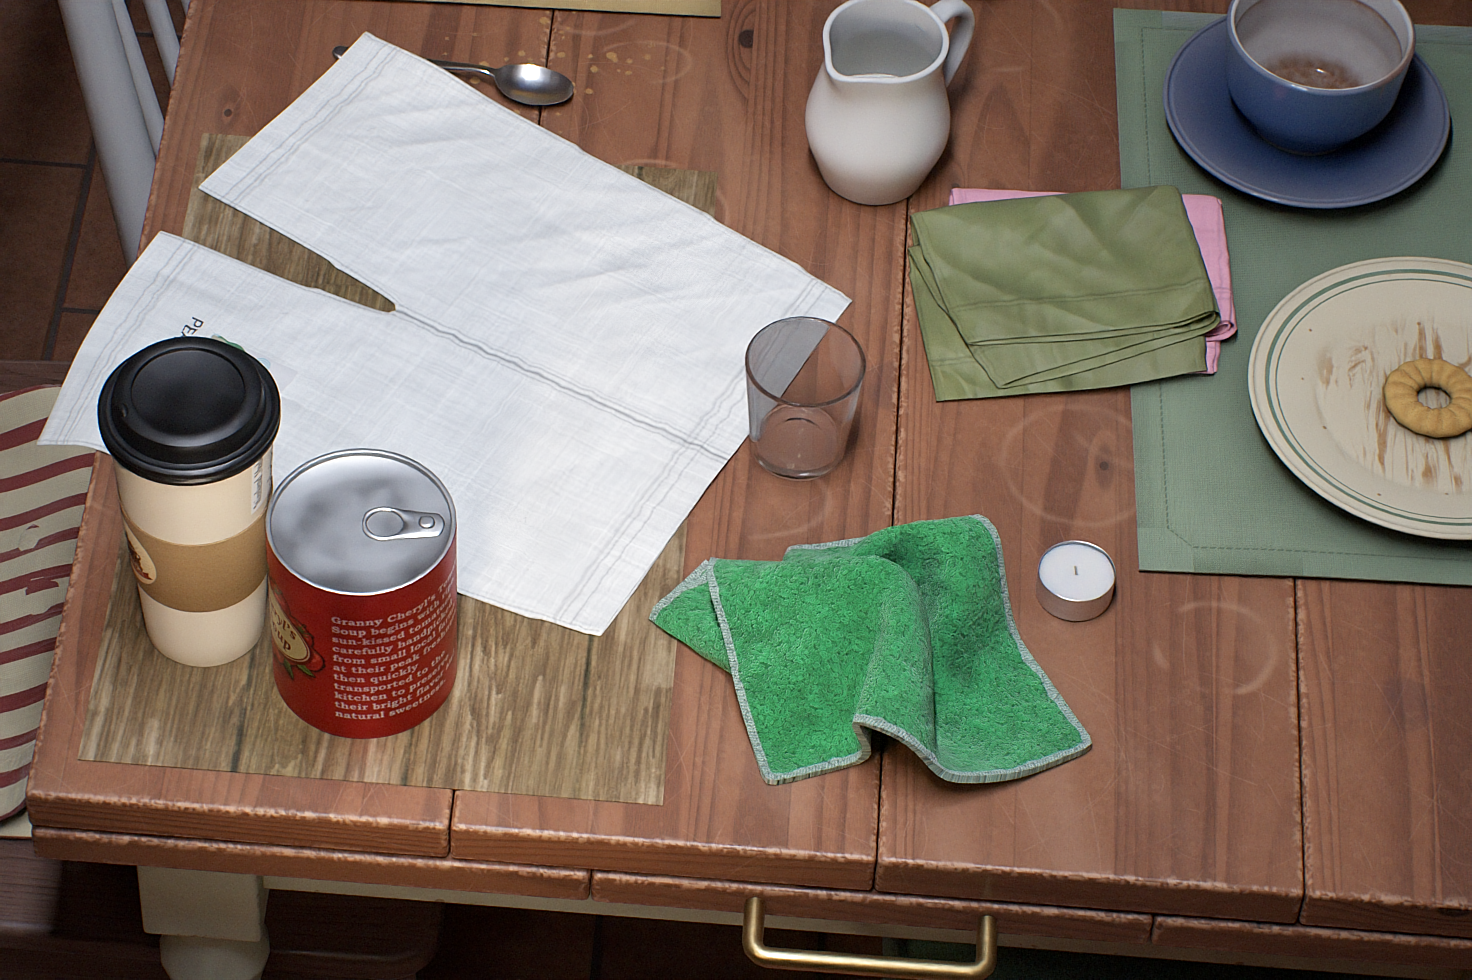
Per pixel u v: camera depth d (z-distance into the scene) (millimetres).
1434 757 2027
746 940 1986
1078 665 2054
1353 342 2179
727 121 2284
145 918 2124
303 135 2260
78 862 2313
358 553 1942
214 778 1990
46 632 2371
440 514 1959
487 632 2051
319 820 1980
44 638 2368
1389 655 2066
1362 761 2024
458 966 2822
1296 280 2217
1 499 2453
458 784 1992
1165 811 2000
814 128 2219
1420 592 2092
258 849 2000
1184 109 2273
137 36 3381
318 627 1948
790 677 2009
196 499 1922
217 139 2258
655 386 2153
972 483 2126
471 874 2002
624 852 1983
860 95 2181
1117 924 1998
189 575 1968
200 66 2295
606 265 2205
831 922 2109
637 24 2329
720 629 2040
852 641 2009
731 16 2336
